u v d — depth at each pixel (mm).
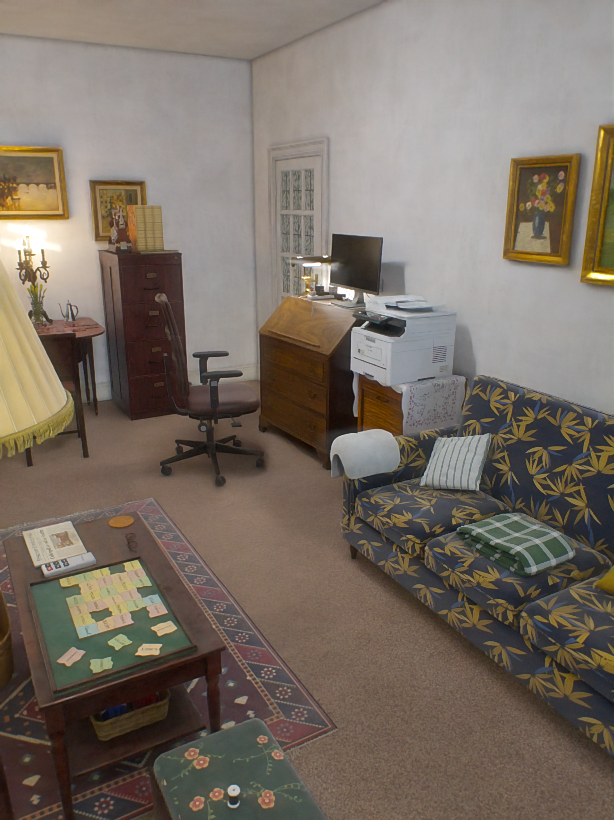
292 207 5410
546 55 3023
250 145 5852
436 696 2320
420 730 2169
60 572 2245
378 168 4285
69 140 5127
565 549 2380
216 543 3368
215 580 3026
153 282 5052
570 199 2976
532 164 3149
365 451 2976
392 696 2320
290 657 2521
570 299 3111
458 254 3742
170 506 3777
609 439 2499
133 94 5264
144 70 5255
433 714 2238
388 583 3016
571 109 2950
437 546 2550
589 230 2906
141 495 3918
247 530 3503
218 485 4038
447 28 3552
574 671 1995
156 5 4062
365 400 4009
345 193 4669
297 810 1515
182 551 3277
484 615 2340
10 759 2038
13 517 3635
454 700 2301
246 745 1693
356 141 4457
